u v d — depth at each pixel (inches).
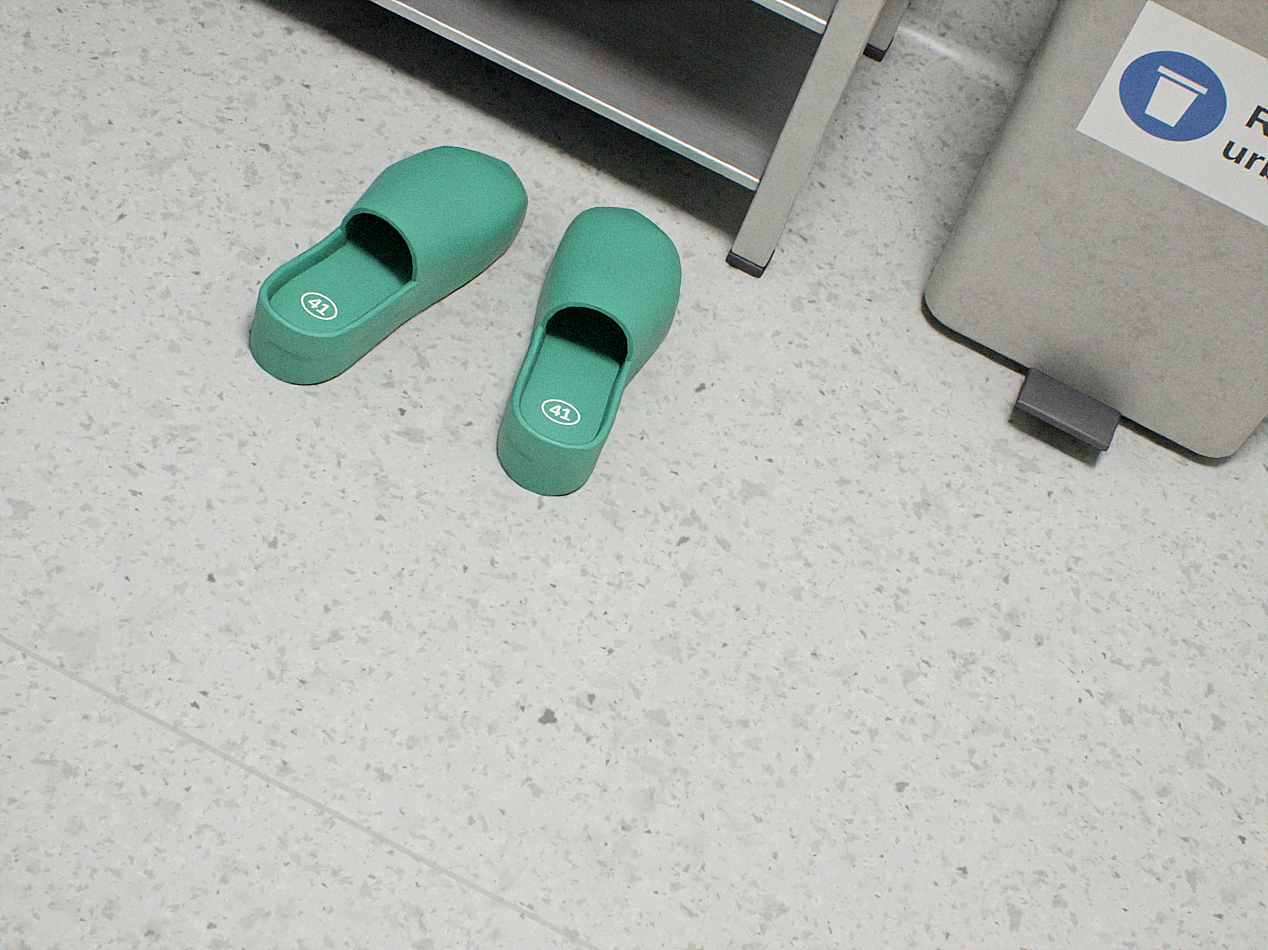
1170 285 71.28
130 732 60.31
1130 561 72.80
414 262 69.12
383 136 75.57
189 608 63.02
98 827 58.47
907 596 69.66
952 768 66.30
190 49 75.72
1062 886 64.83
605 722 64.25
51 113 72.50
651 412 71.42
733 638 67.08
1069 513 73.35
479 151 76.27
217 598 63.44
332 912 58.73
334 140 74.90
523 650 64.98
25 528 63.19
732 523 69.62
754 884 62.36
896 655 68.22
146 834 58.70
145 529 64.17
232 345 68.82
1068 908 64.44
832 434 72.78
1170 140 67.61
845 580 69.42
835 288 76.68
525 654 64.92
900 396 74.51
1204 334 72.06
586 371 70.07
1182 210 69.18
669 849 62.35
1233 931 65.38
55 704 60.23
